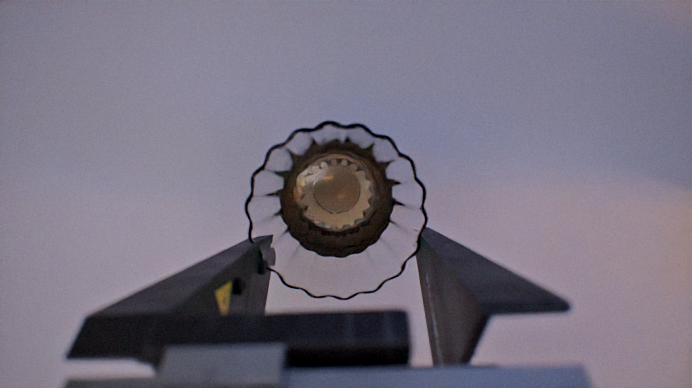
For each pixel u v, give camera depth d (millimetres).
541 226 247
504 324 256
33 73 223
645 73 235
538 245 248
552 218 246
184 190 235
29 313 244
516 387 69
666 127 240
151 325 76
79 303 244
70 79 224
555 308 79
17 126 227
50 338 247
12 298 242
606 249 250
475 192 242
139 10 219
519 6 226
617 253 251
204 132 231
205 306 101
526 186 242
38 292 242
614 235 249
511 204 244
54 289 242
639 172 244
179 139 231
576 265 251
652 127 240
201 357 71
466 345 92
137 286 243
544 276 252
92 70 223
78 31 220
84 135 229
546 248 249
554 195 244
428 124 235
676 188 246
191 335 74
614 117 238
